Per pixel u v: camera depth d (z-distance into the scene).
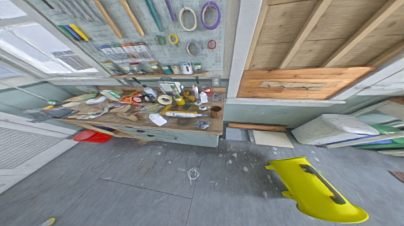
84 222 0.737
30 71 0.991
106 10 0.472
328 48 0.540
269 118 1.224
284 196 0.790
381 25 0.438
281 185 0.851
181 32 0.512
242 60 0.603
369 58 0.556
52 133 1.177
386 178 0.847
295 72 0.642
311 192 0.588
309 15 0.440
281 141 1.219
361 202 0.735
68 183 0.969
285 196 0.752
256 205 0.756
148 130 0.794
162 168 1.035
